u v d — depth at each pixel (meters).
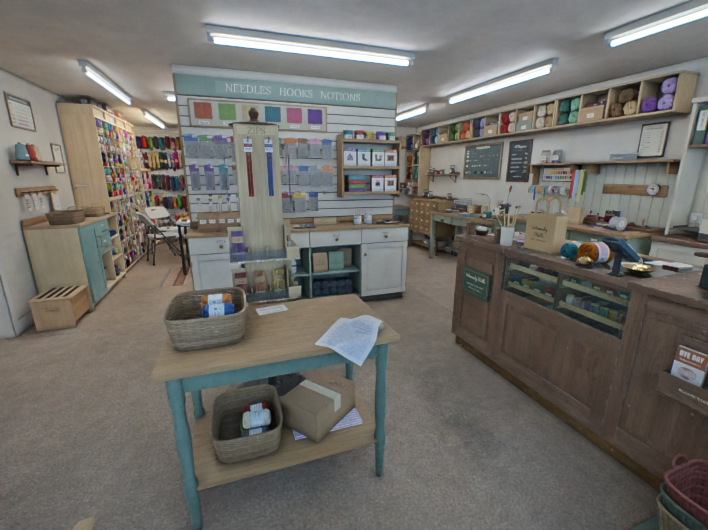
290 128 3.462
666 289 1.425
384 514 1.442
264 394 1.755
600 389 1.729
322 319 1.568
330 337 1.392
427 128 6.263
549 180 4.222
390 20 2.174
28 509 1.444
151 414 2.040
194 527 1.352
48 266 3.372
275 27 2.281
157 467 1.668
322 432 1.553
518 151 4.645
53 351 2.758
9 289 2.979
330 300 1.805
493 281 2.409
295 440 1.554
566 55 2.775
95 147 4.334
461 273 2.734
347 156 3.589
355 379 2.406
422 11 2.050
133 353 2.738
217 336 1.300
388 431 1.916
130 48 2.646
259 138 1.774
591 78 3.420
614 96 3.290
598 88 3.582
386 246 3.742
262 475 1.629
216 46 2.617
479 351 2.607
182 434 1.235
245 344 1.333
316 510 1.459
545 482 1.593
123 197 5.153
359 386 2.326
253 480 1.602
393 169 3.920
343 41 2.522
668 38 2.396
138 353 2.739
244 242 1.876
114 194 4.754
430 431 1.917
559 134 4.057
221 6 1.990
